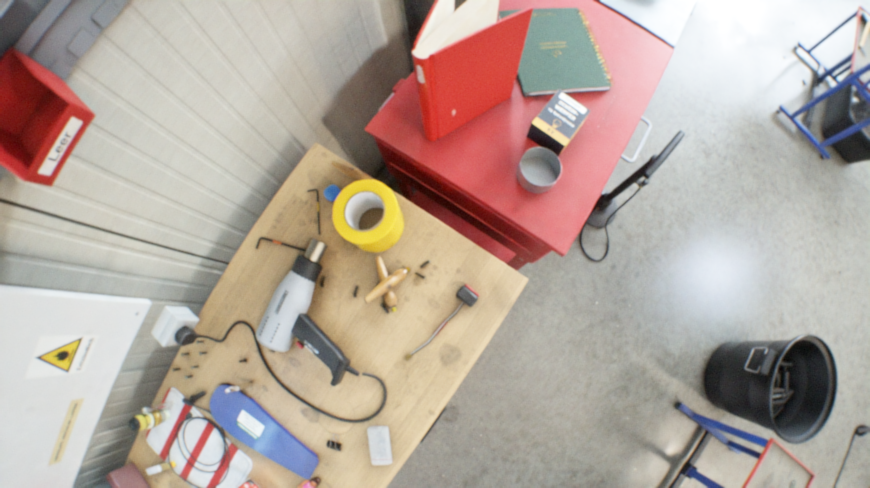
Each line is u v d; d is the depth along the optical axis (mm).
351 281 756
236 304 748
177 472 678
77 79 342
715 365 1471
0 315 273
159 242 683
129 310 508
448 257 763
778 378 1248
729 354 1413
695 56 1832
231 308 746
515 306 1600
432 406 716
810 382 1165
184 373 721
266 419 695
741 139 1742
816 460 1433
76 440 473
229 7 507
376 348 734
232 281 756
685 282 1612
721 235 1649
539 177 768
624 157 788
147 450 687
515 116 795
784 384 1247
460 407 1531
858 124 1369
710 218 1663
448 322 742
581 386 1542
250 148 806
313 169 796
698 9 1906
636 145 1724
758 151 1731
